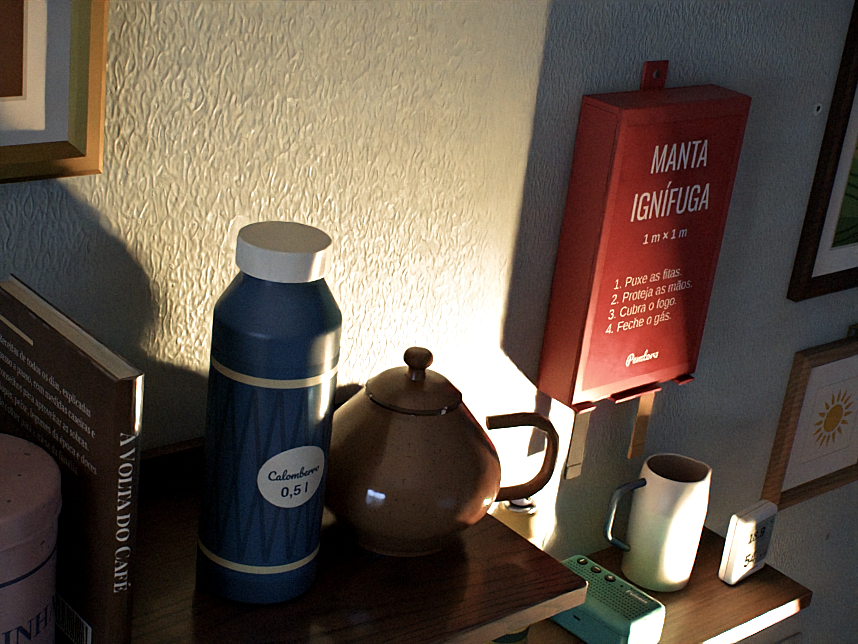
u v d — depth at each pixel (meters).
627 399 1.284
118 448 0.752
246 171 0.984
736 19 1.271
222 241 0.993
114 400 0.742
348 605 0.923
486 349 1.214
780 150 1.388
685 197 1.238
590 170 1.181
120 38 0.885
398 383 0.970
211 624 0.886
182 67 0.921
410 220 1.102
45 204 0.893
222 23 0.929
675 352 1.314
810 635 1.822
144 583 0.919
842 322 1.586
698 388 1.447
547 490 1.344
